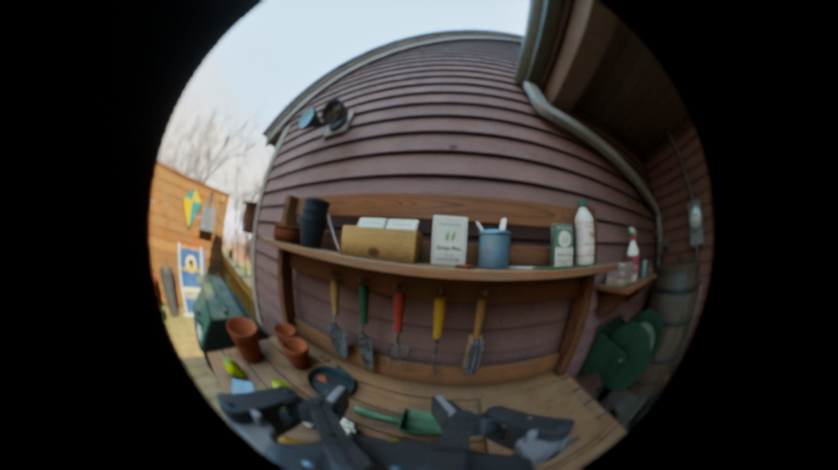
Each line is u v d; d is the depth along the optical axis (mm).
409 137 613
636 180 348
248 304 673
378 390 324
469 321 479
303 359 290
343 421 108
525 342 436
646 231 364
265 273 621
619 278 284
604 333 330
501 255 346
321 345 458
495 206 471
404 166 585
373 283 471
